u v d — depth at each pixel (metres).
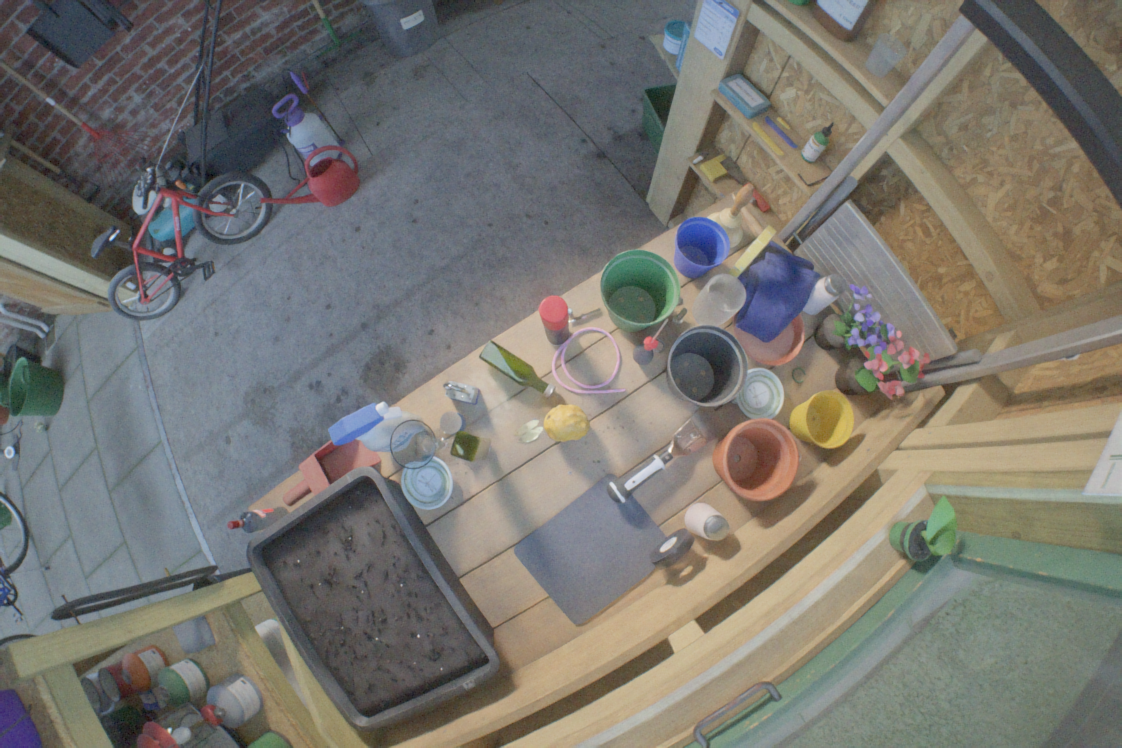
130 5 0.962
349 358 1.672
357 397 1.641
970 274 0.690
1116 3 0.187
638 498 0.730
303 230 1.798
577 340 0.785
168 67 1.347
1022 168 0.462
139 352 1.716
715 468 0.721
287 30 1.648
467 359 0.784
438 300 1.706
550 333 0.708
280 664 0.723
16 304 1.484
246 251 1.794
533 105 1.886
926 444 0.522
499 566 0.713
